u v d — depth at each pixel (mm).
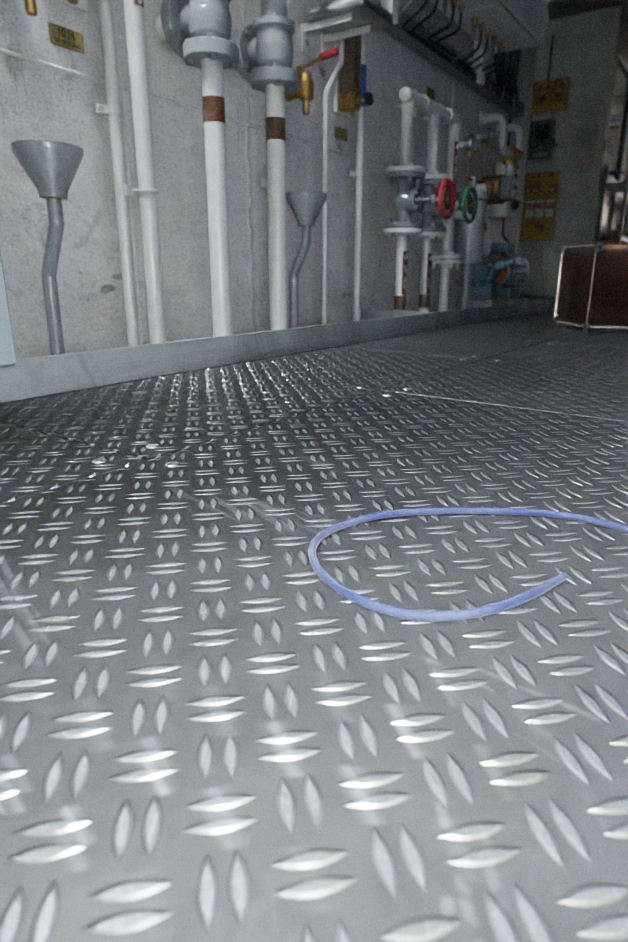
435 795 231
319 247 1987
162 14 1293
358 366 1290
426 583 389
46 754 249
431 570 406
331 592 377
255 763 245
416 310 2642
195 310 1592
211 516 493
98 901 191
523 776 240
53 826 216
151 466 617
